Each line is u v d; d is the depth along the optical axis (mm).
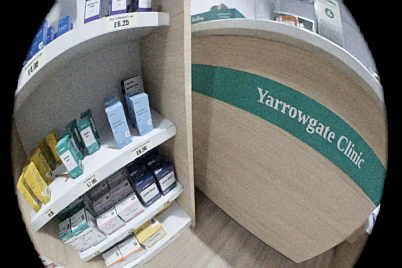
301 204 351
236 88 417
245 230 781
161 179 470
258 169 485
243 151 514
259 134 424
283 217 447
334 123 185
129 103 323
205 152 727
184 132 362
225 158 618
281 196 429
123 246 454
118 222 357
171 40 242
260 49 288
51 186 142
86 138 241
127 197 415
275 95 319
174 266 583
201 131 677
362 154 97
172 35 232
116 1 109
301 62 211
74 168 186
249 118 431
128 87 362
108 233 328
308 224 330
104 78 326
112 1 103
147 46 330
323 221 258
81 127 219
